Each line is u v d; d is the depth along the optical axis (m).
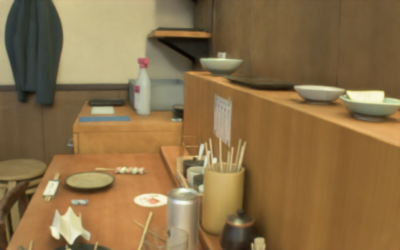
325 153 0.500
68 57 2.166
